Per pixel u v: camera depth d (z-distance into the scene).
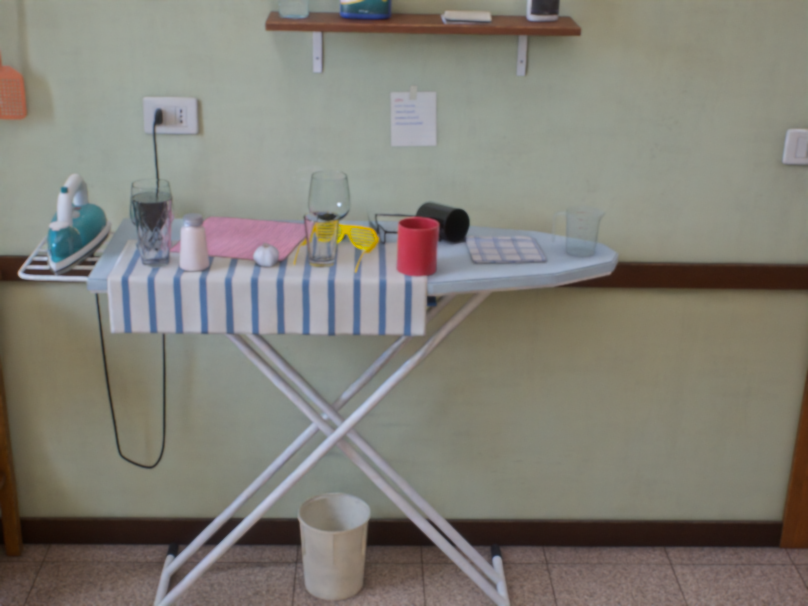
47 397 2.872
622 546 3.059
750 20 2.569
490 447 2.953
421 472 2.975
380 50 2.574
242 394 2.881
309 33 2.557
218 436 2.923
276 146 2.650
